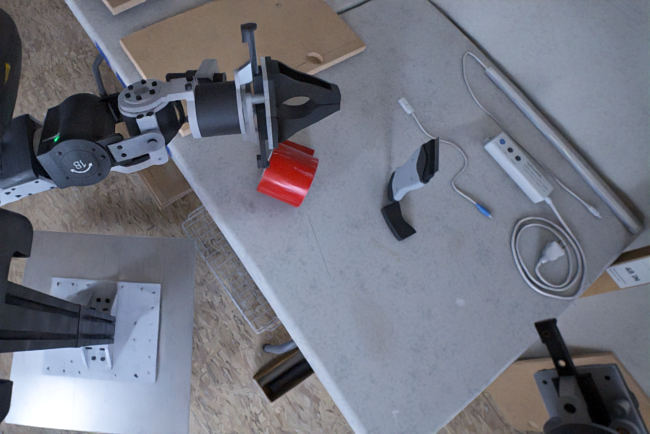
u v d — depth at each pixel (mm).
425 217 667
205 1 830
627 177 676
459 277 630
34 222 1425
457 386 571
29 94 1613
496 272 633
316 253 644
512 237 651
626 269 637
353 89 756
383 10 834
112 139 384
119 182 1481
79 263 902
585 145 721
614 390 197
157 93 384
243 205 671
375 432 550
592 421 198
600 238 655
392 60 784
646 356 792
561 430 191
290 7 803
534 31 704
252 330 1306
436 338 596
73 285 885
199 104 378
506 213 671
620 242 653
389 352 590
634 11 551
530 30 710
